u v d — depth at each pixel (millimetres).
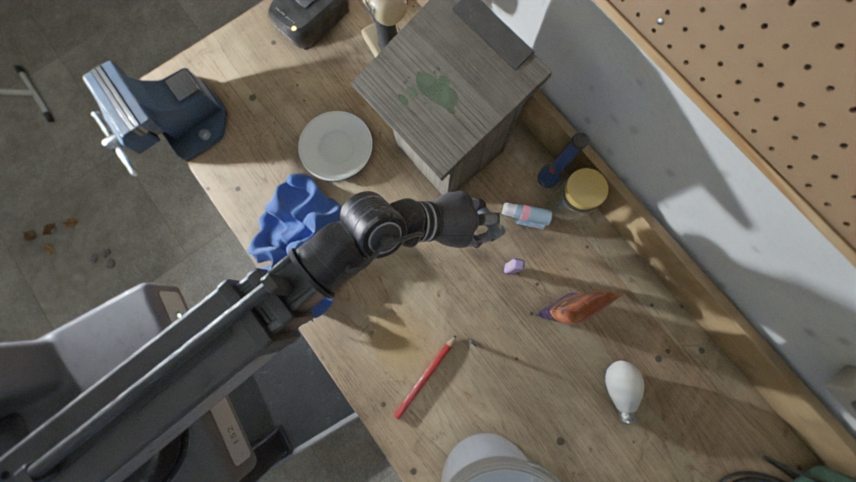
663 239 609
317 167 716
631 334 670
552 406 649
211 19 1829
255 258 665
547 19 557
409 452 638
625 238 696
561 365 661
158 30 1821
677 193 558
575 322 498
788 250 462
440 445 640
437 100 492
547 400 651
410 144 500
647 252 665
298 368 1287
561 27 544
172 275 1604
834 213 368
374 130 745
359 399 654
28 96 1763
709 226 546
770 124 366
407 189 723
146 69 1783
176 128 707
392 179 727
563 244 700
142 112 622
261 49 781
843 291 436
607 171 631
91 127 1732
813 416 570
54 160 1704
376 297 686
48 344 565
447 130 490
